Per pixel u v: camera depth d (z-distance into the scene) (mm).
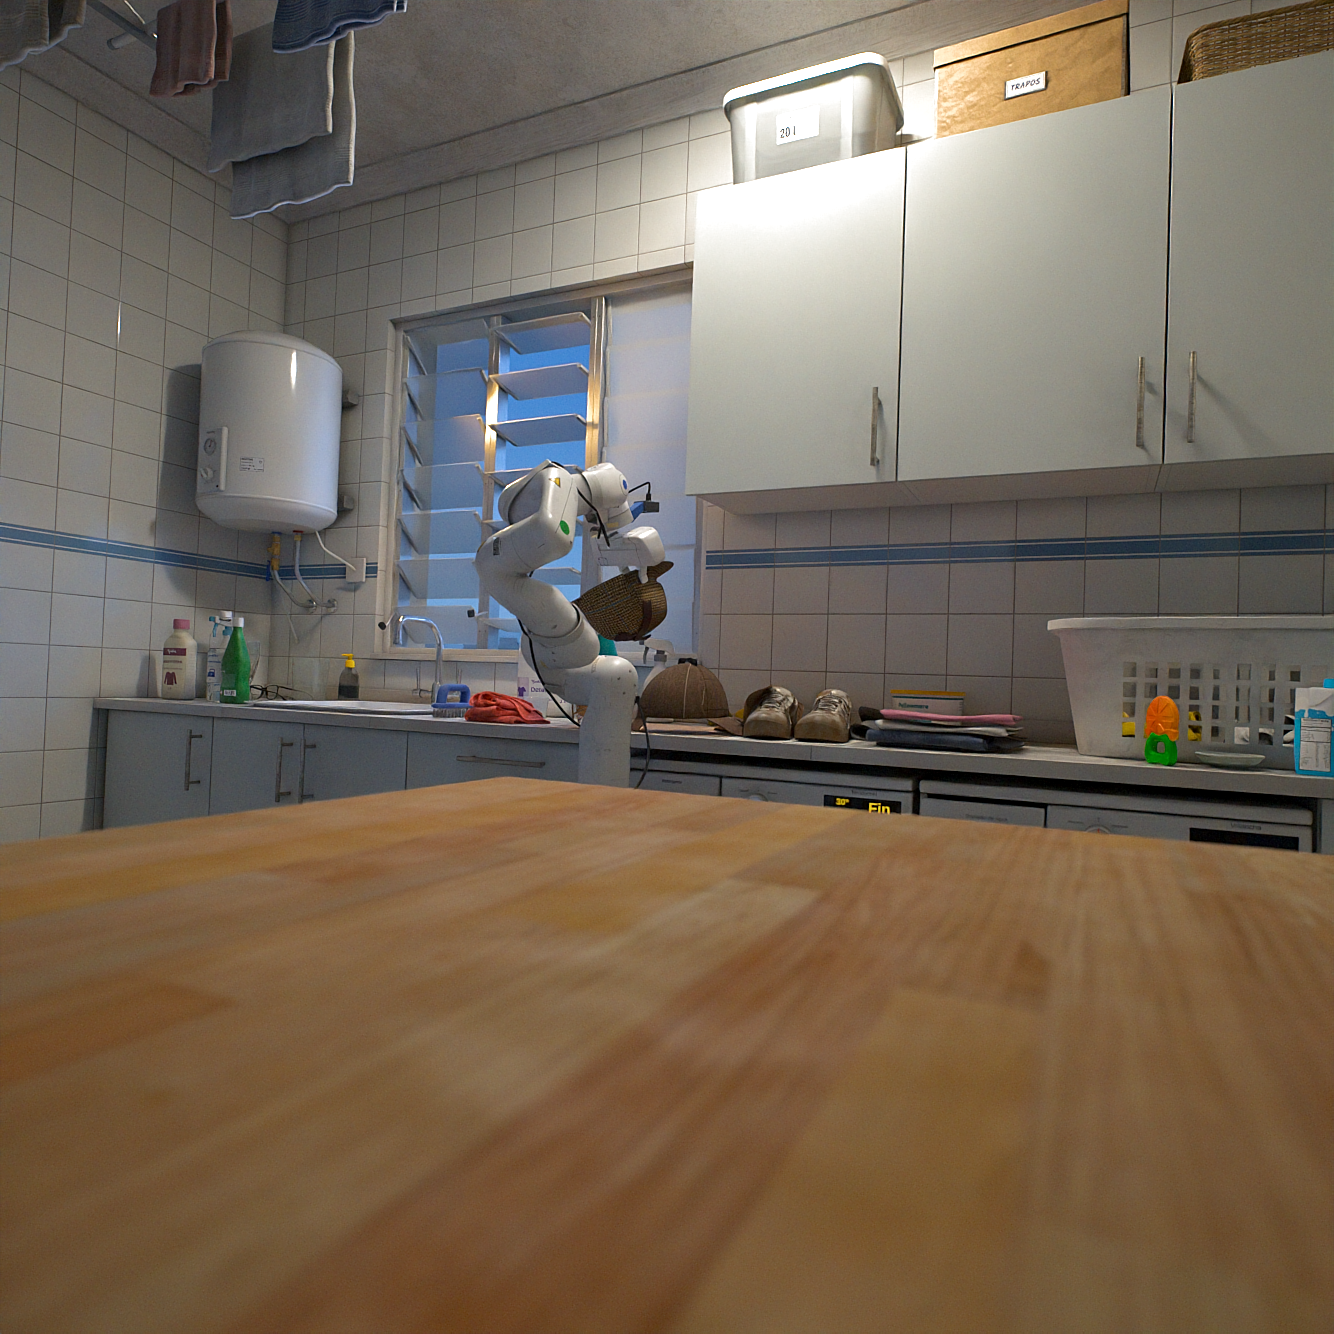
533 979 230
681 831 468
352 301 3089
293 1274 114
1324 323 1593
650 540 1875
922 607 2207
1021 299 1819
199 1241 120
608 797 593
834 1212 132
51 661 2543
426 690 2798
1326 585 1849
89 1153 141
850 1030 203
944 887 356
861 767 1859
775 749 1713
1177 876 396
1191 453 1677
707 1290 114
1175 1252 125
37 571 2503
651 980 232
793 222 2041
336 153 1996
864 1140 154
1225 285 1662
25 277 2457
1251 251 1646
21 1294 109
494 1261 118
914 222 1920
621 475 1795
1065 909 326
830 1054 189
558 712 2435
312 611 3114
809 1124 159
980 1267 121
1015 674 2108
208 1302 109
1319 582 1854
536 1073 175
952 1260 122
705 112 2517
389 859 371
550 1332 106
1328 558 1849
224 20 1986
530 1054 184
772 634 2376
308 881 327
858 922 298
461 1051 184
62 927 259
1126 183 1742
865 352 1957
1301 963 269
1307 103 1616
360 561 3012
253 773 2396
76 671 2606
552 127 2689
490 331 2881
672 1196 135
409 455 3046
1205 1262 123
